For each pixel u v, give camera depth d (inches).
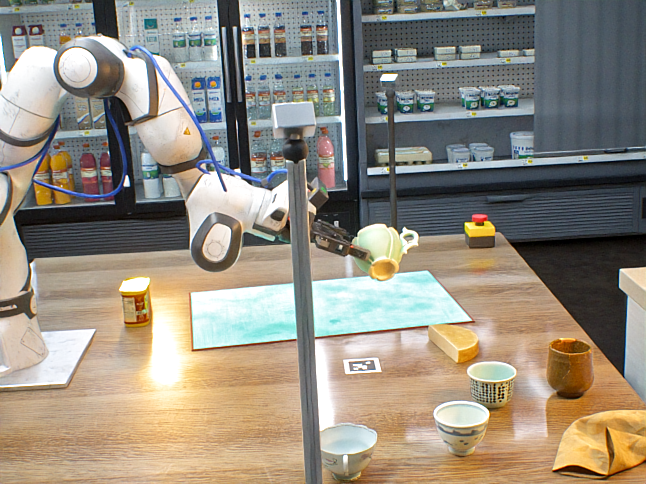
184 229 202.96
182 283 91.25
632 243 203.04
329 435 55.48
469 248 98.11
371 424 60.60
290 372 69.26
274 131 37.68
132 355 73.95
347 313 80.46
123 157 69.68
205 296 86.67
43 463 57.67
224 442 59.18
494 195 199.62
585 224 202.85
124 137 194.52
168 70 66.42
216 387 67.32
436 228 200.91
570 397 62.89
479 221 97.87
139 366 71.73
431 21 214.19
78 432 61.49
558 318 77.30
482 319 77.92
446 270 91.22
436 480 53.52
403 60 201.25
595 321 159.57
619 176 199.26
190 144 67.09
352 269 92.99
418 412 61.93
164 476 55.43
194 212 67.78
